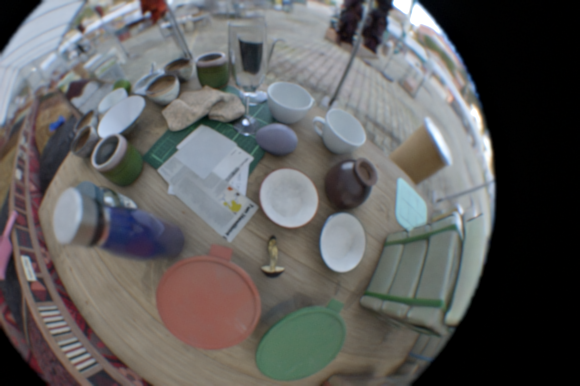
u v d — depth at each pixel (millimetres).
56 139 407
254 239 256
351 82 1550
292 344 130
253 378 156
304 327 138
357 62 1897
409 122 1304
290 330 138
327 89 1455
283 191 276
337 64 1750
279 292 222
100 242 100
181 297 162
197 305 158
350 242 233
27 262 146
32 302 88
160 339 195
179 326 148
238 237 259
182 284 168
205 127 338
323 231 229
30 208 273
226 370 168
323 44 2122
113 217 115
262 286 228
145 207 286
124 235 121
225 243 256
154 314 214
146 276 240
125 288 231
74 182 325
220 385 150
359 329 168
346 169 219
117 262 249
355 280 211
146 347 185
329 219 232
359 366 118
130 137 345
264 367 119
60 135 432
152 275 241
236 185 287
